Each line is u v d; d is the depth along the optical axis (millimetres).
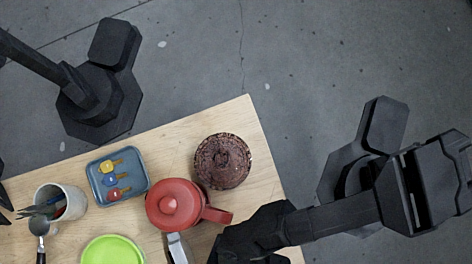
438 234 1149
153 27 1798
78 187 917
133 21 1839
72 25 1940
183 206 659
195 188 674
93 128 945
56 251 903
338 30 1517
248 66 1613
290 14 1606
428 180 325
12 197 978
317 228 438
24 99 1919
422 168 330
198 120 880
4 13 2108
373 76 1419
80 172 937
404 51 1390
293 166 1449
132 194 877
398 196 352
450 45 1311
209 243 800
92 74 900
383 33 1442
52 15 1996
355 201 401
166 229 662
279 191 781
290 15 1605
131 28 936
